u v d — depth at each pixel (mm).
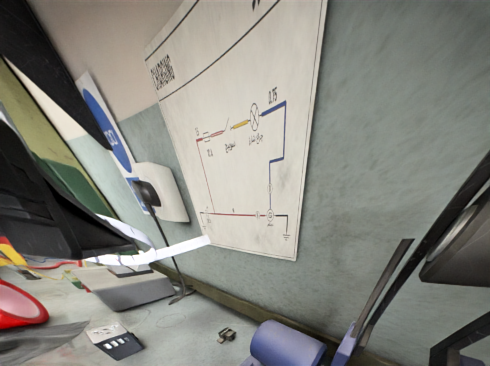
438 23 132
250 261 335
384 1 140
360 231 190
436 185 150
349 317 254
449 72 134
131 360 315
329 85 164
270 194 231
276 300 347
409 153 151
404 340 223
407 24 137
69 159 620
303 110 176
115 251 152
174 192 357
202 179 302
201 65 222
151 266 787
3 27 369
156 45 250
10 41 373
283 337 204
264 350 210
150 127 332
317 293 268
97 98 382
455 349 128
